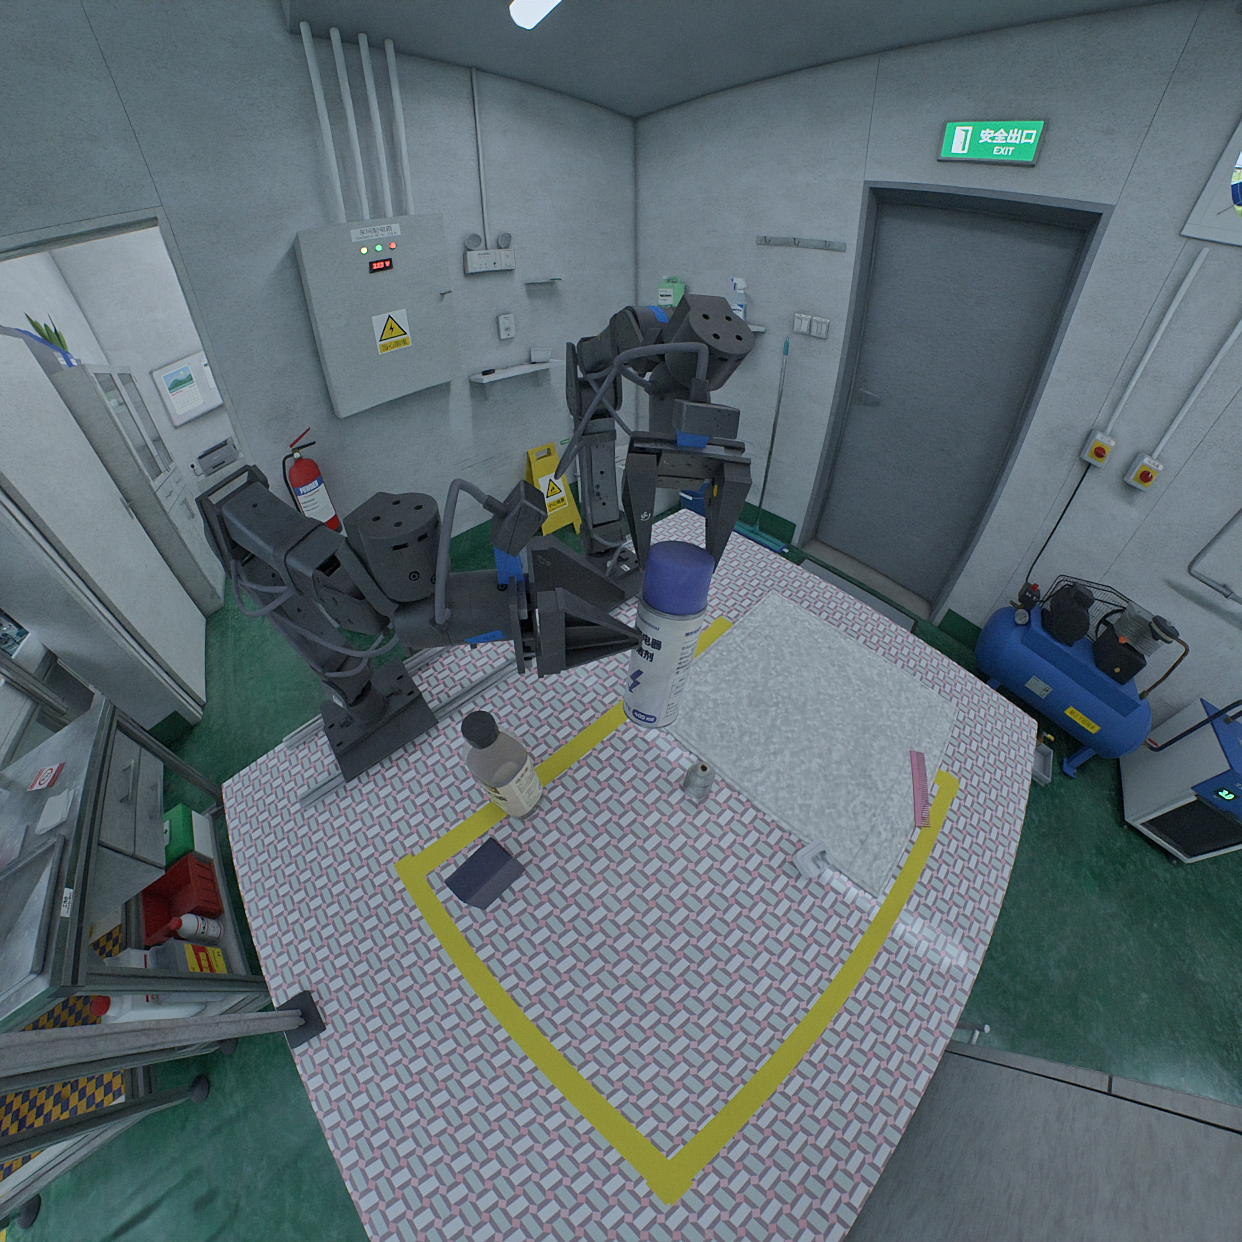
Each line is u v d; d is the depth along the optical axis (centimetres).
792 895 42.4
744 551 96.5
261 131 50.5
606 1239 13.6
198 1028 15.0
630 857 48.0
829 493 217.5
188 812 81.3
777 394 189.5
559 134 112.1
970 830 43.7
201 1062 45.4
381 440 161.6
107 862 39.9
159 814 58.0
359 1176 15.3
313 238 78.6
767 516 239.2
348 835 47.6
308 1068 22.6
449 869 45.9
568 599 29.8
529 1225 14.3
